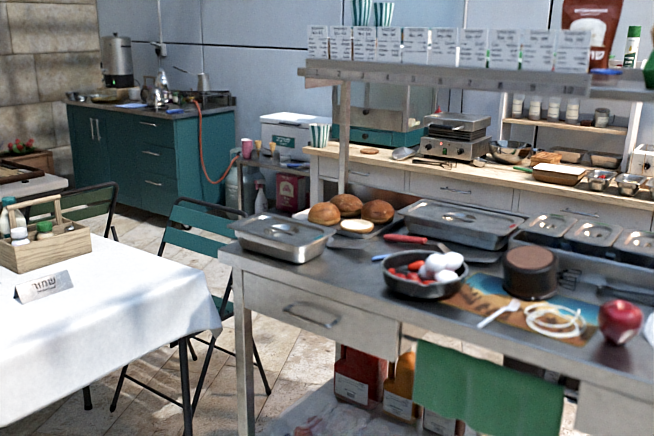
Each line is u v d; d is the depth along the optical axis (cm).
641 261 138.8
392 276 134.3
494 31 138.7
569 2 146.3
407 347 142.1
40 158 485.9
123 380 240.7
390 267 146.2
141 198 456.4
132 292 173.8
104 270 188.9
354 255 160.2
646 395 106.1
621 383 108.1
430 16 358.1
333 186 431.4
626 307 116.3
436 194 307.3
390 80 157.5
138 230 446.9
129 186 462.9
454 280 132.0
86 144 482.9
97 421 234.9
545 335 120.0
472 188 294.9
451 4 348.9
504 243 164.9
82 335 155.5
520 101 321.7
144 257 198.6
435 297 132.8
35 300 168.3
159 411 241.3
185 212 239.7
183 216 239.8
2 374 139.9
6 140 495.6
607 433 112.8
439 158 321.9
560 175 269.6
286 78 432.4
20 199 280.2
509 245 154.2
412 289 132.3
